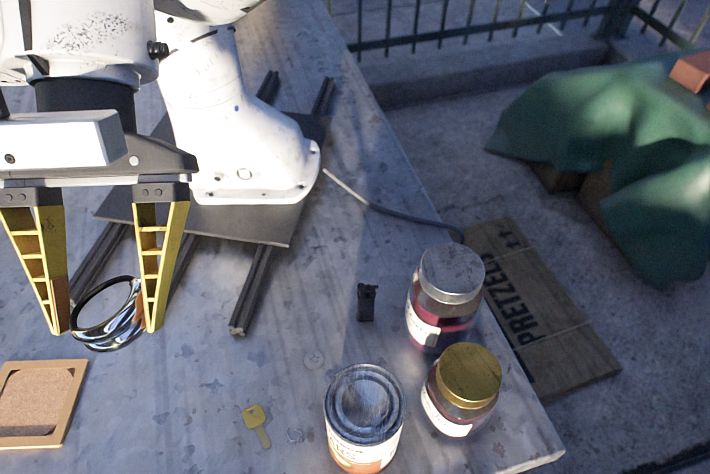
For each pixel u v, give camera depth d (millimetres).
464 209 1797
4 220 300
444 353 479
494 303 1498
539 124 1796
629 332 1476
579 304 1538
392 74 2133
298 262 672
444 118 2146
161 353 584
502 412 541
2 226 711
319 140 799
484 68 2189
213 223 682
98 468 502
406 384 561
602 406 1331
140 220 301
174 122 657
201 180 704
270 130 679
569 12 2178
